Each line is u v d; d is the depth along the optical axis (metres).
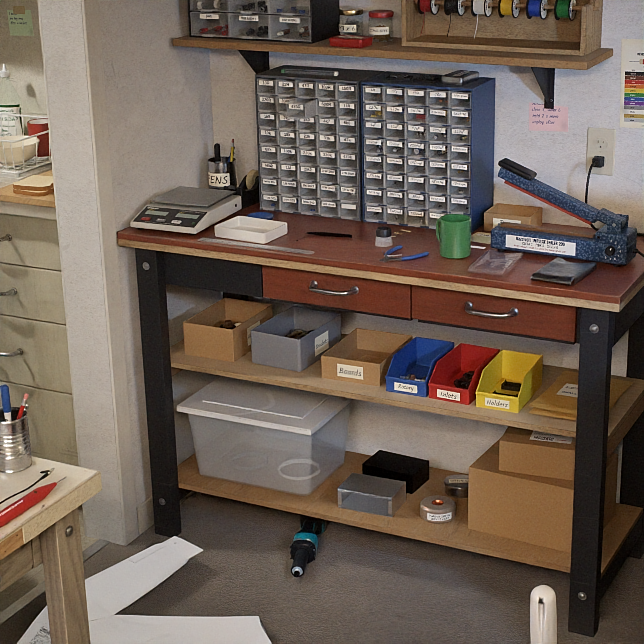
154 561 3.605
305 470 3.892
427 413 3.917
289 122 3.700
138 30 3.565
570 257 3.253
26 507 2.268
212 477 3.864
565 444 3.417
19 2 4.240
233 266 3.533
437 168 3.555
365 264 3.279
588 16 3.254
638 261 3.247
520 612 3.460
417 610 3.480
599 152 3.453
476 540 3.496
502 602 3.506
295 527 3.900
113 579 3.531
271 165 3.690
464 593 3.551
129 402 3.758
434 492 3.747
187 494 4.077
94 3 3.374
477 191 3.494
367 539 3.826
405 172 3.523
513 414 3.343
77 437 3.781
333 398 3.816
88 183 3.498
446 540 3.500
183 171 3.841
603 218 3.204
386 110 3.509
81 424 3.760
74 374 3.716
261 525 3.916
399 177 3.533
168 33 3.686
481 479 3.488
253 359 3.688
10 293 3.821
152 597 3.568
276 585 3.610
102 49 3.442
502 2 3.358
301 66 3.726
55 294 3.774
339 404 3.776
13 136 4.051
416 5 3.487
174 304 3.891
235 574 3.667
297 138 3.631
